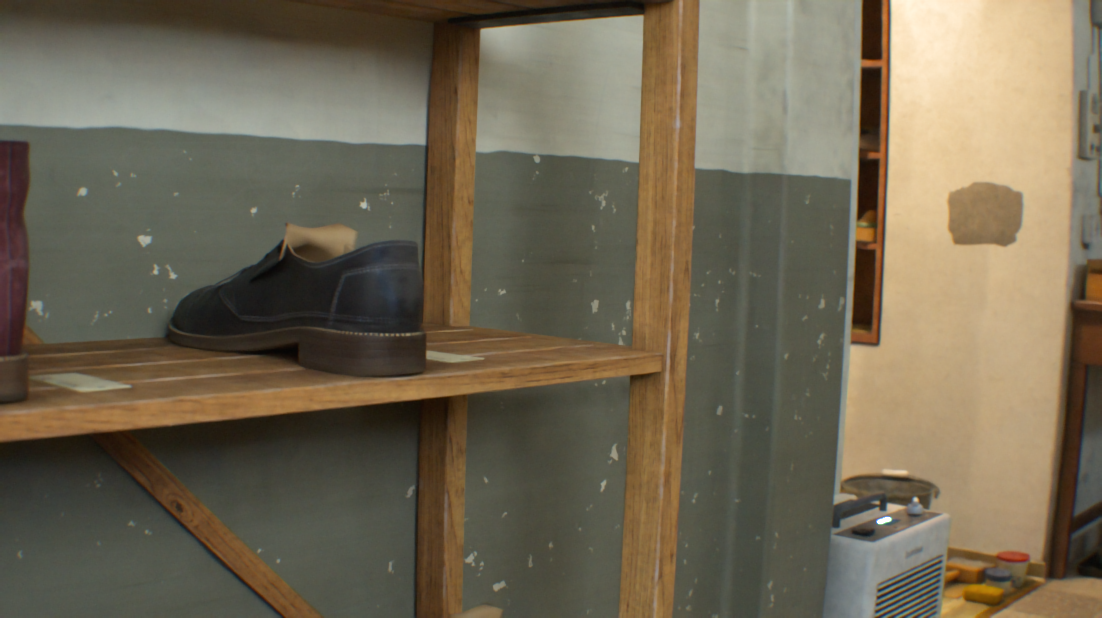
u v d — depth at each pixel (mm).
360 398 933
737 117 1844
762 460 1871
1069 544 3448
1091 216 3414
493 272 1503
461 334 1292
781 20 1817
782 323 1847
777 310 1846
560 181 1575
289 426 1304
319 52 1292
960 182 3584
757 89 1851
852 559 2015
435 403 1401
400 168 1385
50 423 749
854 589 2013
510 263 1522
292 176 1281
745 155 1863
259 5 1231
